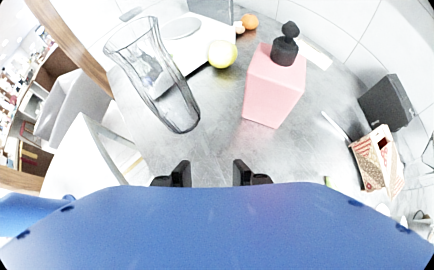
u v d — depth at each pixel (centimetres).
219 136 27.4
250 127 27.5
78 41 28.3
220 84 31.9
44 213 11.7
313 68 31.7
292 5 31.8
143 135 29.2
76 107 77.6
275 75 16.0
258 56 17.5
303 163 23.8
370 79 25.8
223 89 31.3
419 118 12.3
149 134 29.2
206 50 30.9
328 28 28.3
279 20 40.8
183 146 27.4
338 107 26.9
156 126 29.7
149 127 29.8
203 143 27.3
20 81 71.3
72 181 24.3
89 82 85.8
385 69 19.1
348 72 30.6
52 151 141.5
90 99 90.3
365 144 18.0
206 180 24.7
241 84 31.3
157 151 27.6
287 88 15.9
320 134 25.3
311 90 29.2
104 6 26.7
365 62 24.4
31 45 249.7
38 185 42.8
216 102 30.2
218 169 24.5
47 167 78.0
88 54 34.7
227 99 30.2
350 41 24.8
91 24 28.1
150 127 29.8
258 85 17.9
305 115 27.1
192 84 32.7
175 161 26.5
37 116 119.5
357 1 14.1
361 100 25.2
